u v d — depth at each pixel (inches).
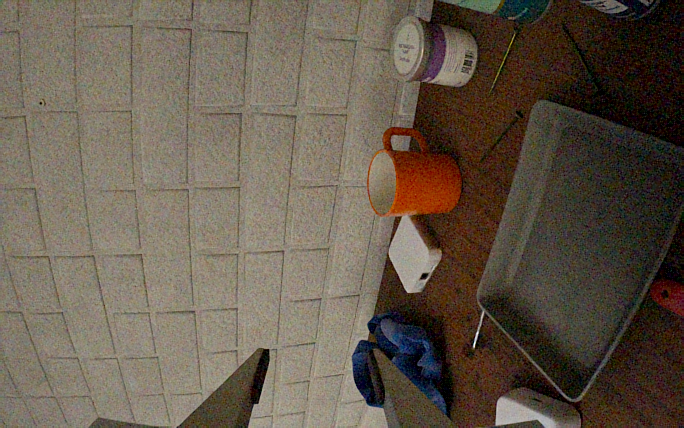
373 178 20.04
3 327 21.10
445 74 16.81
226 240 23.66
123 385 26.06
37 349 22.72
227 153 21.41
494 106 16.04
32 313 21.56
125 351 24.86
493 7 12.44
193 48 18.64
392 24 20.98
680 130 8.43
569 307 12.33
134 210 21.09
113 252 21.79
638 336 9.64
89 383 25.19
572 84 12.02
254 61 19.84
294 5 19.12
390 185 20.36
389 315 24.62
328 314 28.61
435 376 19.08
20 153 17.63
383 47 21.59
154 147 19.99
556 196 13.01
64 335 22.83
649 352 9.21
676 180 8.62
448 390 19.22
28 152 17.83
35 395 24.19
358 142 23.53
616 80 10.31
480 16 16.33
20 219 18.97
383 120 23.43
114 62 17.52
